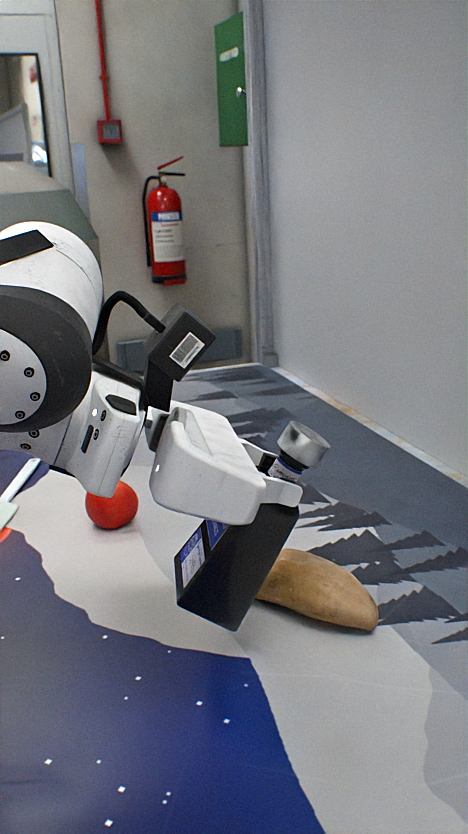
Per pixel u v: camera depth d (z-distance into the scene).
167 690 0.660
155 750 0.593
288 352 1.624
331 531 0.927
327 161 1.332
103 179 3.286
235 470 0.570
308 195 1.424
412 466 1.109
